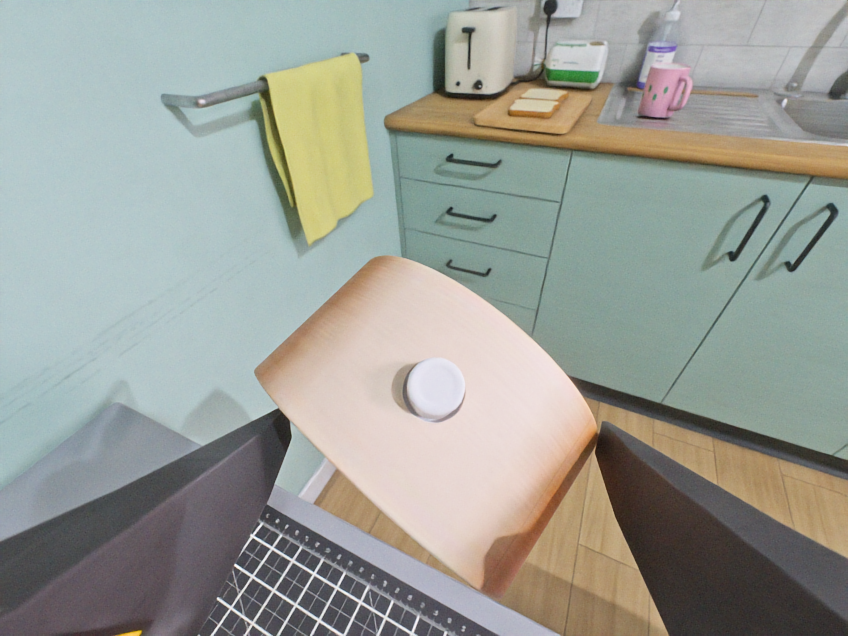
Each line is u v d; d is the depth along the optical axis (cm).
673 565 6.7
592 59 103.2
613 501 8.5
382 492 6.6
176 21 46.9
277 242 72.0
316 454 106.8
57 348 44.7
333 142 67.7
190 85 50.4
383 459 6.7
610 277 96.4
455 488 6.9
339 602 32.2
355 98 70.2
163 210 51.5
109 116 43.3
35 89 37.4
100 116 42.6
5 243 38.3
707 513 6.0
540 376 7.8
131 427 46.2
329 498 111.3
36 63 37.0
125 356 52.0
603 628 87.4
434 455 6.9
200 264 58.6
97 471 42.0
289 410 7.3
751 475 113.2
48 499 39.8
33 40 36.4
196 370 63.1
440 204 104.1
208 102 46.7
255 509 8.1
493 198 96.3
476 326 7.8
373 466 6.7
